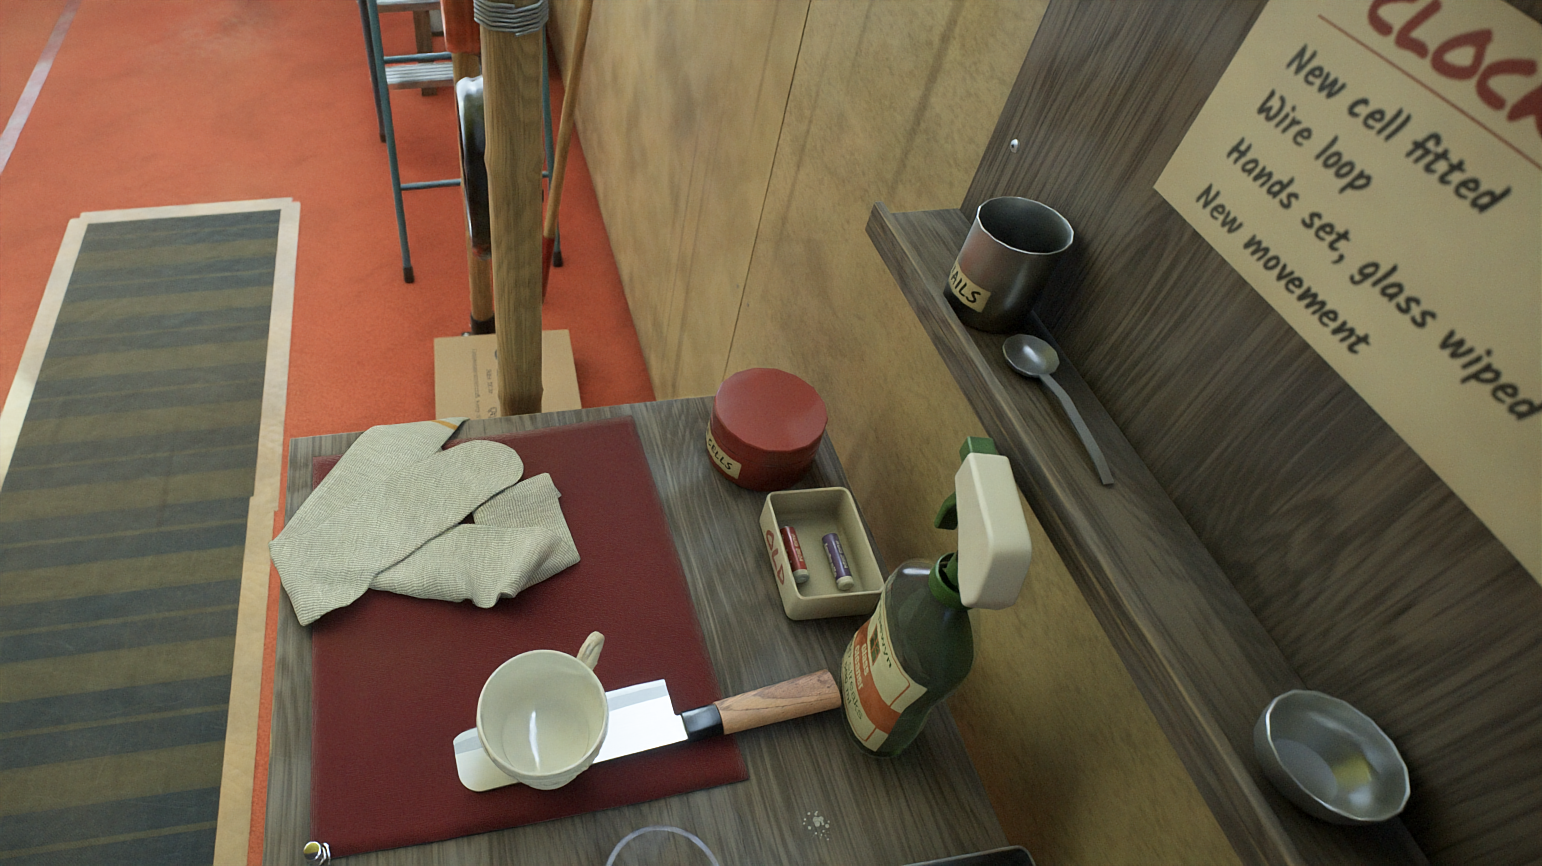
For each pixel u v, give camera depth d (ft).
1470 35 1.080
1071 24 1.773
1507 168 1.056
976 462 1.665
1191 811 1.717
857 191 2.868
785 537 2.487
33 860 4.165
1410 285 1.186
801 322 3.449
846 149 2.914
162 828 4.274
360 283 6.951
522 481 2.612
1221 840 1.650
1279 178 1.360
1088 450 1.677
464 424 2.803
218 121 8.455
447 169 8.006
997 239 1.955
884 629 1.919
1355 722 1.289
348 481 2.618
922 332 2.554
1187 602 1.493
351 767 2.084
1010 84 2.046
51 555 5.264
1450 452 1.156
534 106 2.179
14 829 4.253
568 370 5.976
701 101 4.443
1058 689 2.092
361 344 6.505
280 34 9.639
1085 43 1.740
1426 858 1.228
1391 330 1.217
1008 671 2.289
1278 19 1.334
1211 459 1.541
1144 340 1.668
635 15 5.645
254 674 4.804
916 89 2.451
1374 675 1.288
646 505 2.604
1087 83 1.746
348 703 2.187
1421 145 1.153
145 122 8.417
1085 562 1.539
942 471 2.520
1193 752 1.335
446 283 6.974
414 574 2.381
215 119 8.477
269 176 7.875
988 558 1.555
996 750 2.379
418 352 6.464
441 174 7.952
